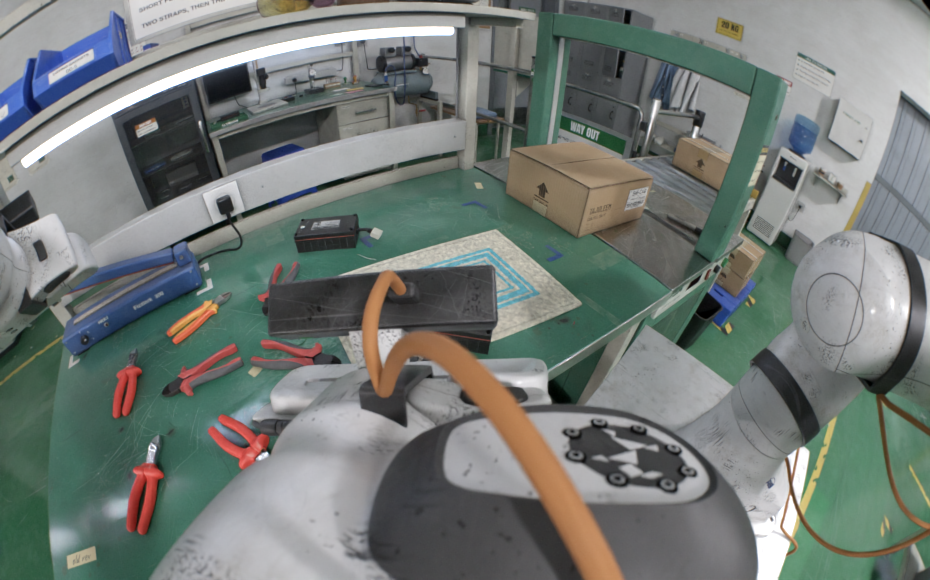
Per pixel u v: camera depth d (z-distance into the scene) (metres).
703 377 0.520
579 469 0.076
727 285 1.733
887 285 0.100
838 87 1.093
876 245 0.110
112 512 0.403
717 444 0.340
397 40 2.434
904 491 0.893
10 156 0.248
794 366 0.239
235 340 0.616
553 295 0.670
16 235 0.169
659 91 2.741
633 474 0.074
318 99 2.048
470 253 0.754
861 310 0.118
